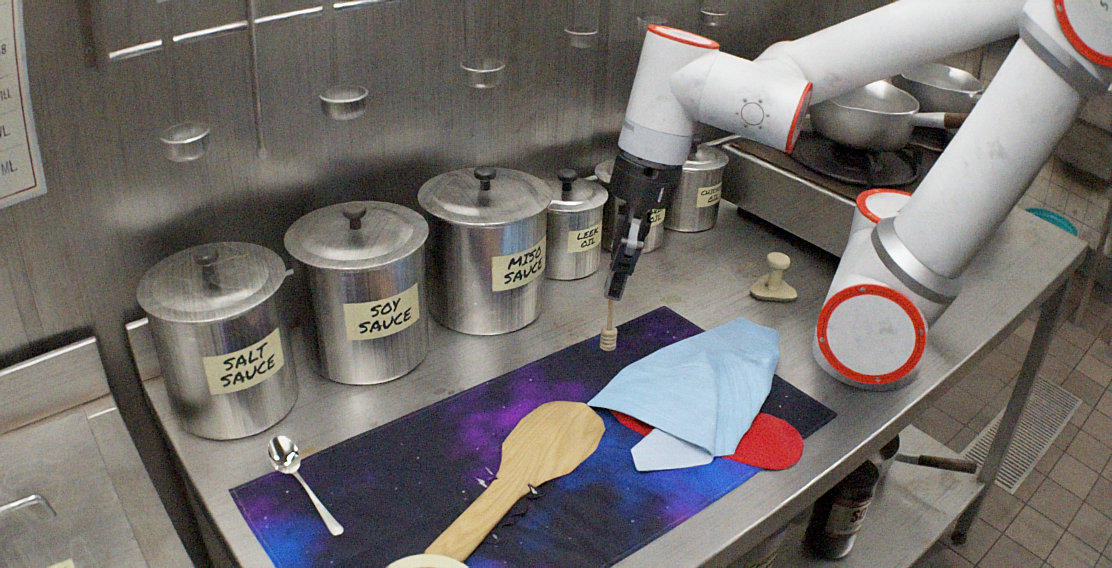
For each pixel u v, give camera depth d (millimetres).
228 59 906
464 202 1028
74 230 866
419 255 961
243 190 991
